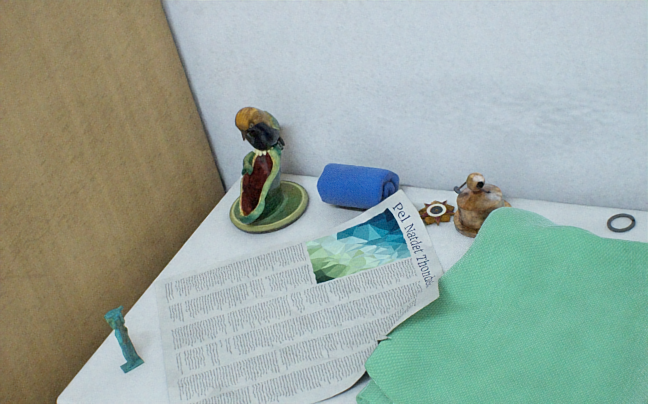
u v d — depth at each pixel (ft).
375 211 5.811
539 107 5.514
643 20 5.072
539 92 5.471
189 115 6.271
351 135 6.053
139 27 5.915
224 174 6.562
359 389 5.098
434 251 5.614
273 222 5.961
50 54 5.472
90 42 5.662
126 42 5.853
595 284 5.140
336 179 5.856
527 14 5.279
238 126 5.871
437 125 5.803
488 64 5.499
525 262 5.195
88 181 5.736
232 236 6.010
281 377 5.238
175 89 6.166
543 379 4.865
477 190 5.583
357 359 5.211
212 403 5.216
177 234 6.282
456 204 5.824
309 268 5.711
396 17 5.563
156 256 6.168
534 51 5.366
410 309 5.099
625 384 4.725
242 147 6.399
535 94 5.485
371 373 4.970
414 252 5.638
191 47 6.164
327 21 5.732
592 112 5.415
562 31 5.255
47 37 5.448
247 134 5.922
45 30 5.435
